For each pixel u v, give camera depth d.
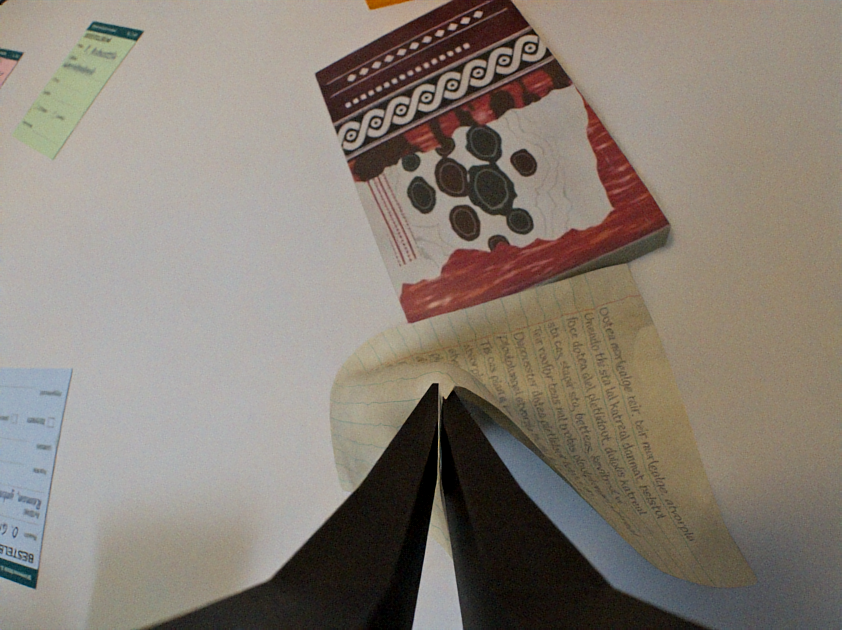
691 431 0.202
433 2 0.317
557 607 0.054
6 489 0.307
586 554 0.201
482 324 0.224
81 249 0.350
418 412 0.101
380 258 0.271
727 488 0.192
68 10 0.484
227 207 0.316
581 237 0.220
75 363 0.319
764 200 0.220
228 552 0.247
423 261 0.236
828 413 0.188
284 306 0.280
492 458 0.087
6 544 0.294
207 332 0.291
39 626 0.269
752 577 0.165
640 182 0.220
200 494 0.262
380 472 0.083
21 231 0.384
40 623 0.269
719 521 0.184
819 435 0.187
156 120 0.367
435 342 0.229
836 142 0.217
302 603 0.054
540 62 0.256
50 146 0.406
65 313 0.336
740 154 0.229
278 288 0.285
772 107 0.231
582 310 0.221
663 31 0.261
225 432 0.268
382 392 0.170
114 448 0.288
